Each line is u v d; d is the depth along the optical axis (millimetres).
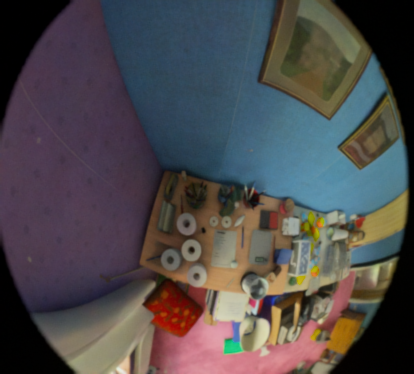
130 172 574
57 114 147
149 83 364
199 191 808
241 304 734
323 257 706
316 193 653
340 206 661
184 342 1003
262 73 246
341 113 210
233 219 821
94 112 279
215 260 735
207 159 710
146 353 672
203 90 363
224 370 764
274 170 617
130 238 652
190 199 861
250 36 183
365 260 531
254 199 810
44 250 127
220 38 209
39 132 104
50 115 125
